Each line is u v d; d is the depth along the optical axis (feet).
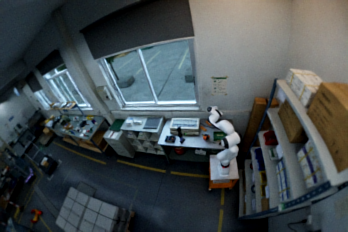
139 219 5.400
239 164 6.689
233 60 4.448
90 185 7.415
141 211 5.763
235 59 4.396
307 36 2.103
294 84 2.045
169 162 7.740
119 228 4.222
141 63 5.853
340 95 0.827
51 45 5.822
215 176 4.775
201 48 4.498
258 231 3.539
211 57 4.633
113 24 4.469
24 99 13.042
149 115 7.843
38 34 5.312
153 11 3.876
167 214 5.455
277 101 4.723
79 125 8.908
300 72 1.992
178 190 6.428
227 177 4.592
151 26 4.285
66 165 9.156
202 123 6.686
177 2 3.499
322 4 1.003
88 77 6.815
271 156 2.981
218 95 5.726
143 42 4.810
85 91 8.035
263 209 2.621
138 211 5.778
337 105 0.834
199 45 4.439
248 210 3.590
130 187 7.043
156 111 7.418
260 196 3.087
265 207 2.543
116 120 8.695
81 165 8.968
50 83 9.133
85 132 8.195
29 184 7.421
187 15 3.739
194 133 6.084
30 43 5.745
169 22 4.050
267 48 3.679
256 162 4.066
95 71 6.551
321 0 0.963
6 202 4.389
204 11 3.543
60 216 4.026
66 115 11.220
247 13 3.143
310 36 1.970
